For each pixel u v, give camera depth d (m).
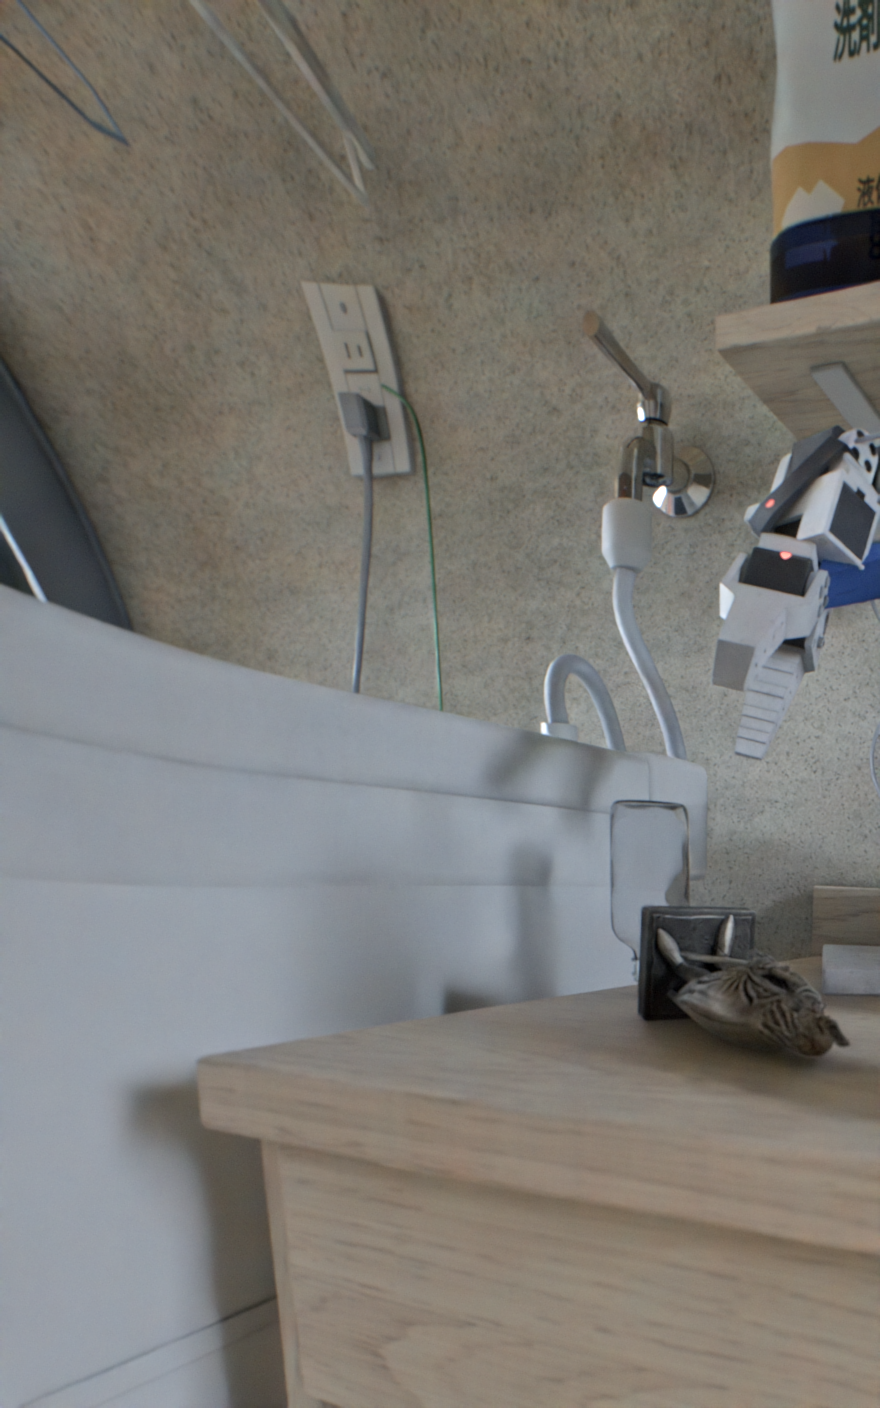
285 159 0.832
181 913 0.344
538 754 0.521
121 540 0.976
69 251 0.916
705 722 0.789
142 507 0.959
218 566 0.946
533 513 0.813
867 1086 0.292
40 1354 0.326
